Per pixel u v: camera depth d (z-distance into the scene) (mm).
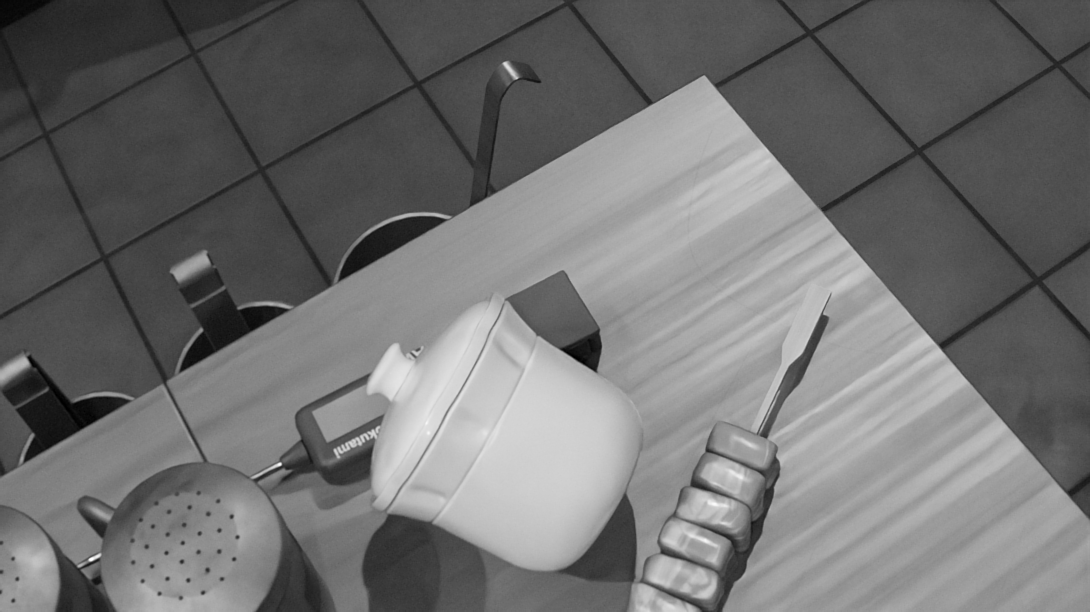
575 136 1815
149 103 1831
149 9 1916
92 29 1896
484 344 586
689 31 1907
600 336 703
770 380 692
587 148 762
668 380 691
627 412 614
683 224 738
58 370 1619
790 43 1899
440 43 1891
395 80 1858
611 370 693
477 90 1851
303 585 576
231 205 1750
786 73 1873
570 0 1932
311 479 658
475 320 598
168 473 565
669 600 607
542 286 695
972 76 1874
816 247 732
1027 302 1699
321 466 643
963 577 640
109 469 655
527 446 583
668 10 1925
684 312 711
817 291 704
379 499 581
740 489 636
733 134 768
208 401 677
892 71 1877
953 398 688
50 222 1729
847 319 710
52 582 536
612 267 724
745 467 643
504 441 580
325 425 652
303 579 577
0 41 1883
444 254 726
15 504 643
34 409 687
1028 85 1868
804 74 1872
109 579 539
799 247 732
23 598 528
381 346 697
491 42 1893
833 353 700
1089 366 1654
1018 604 633
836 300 716
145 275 1693
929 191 1780
